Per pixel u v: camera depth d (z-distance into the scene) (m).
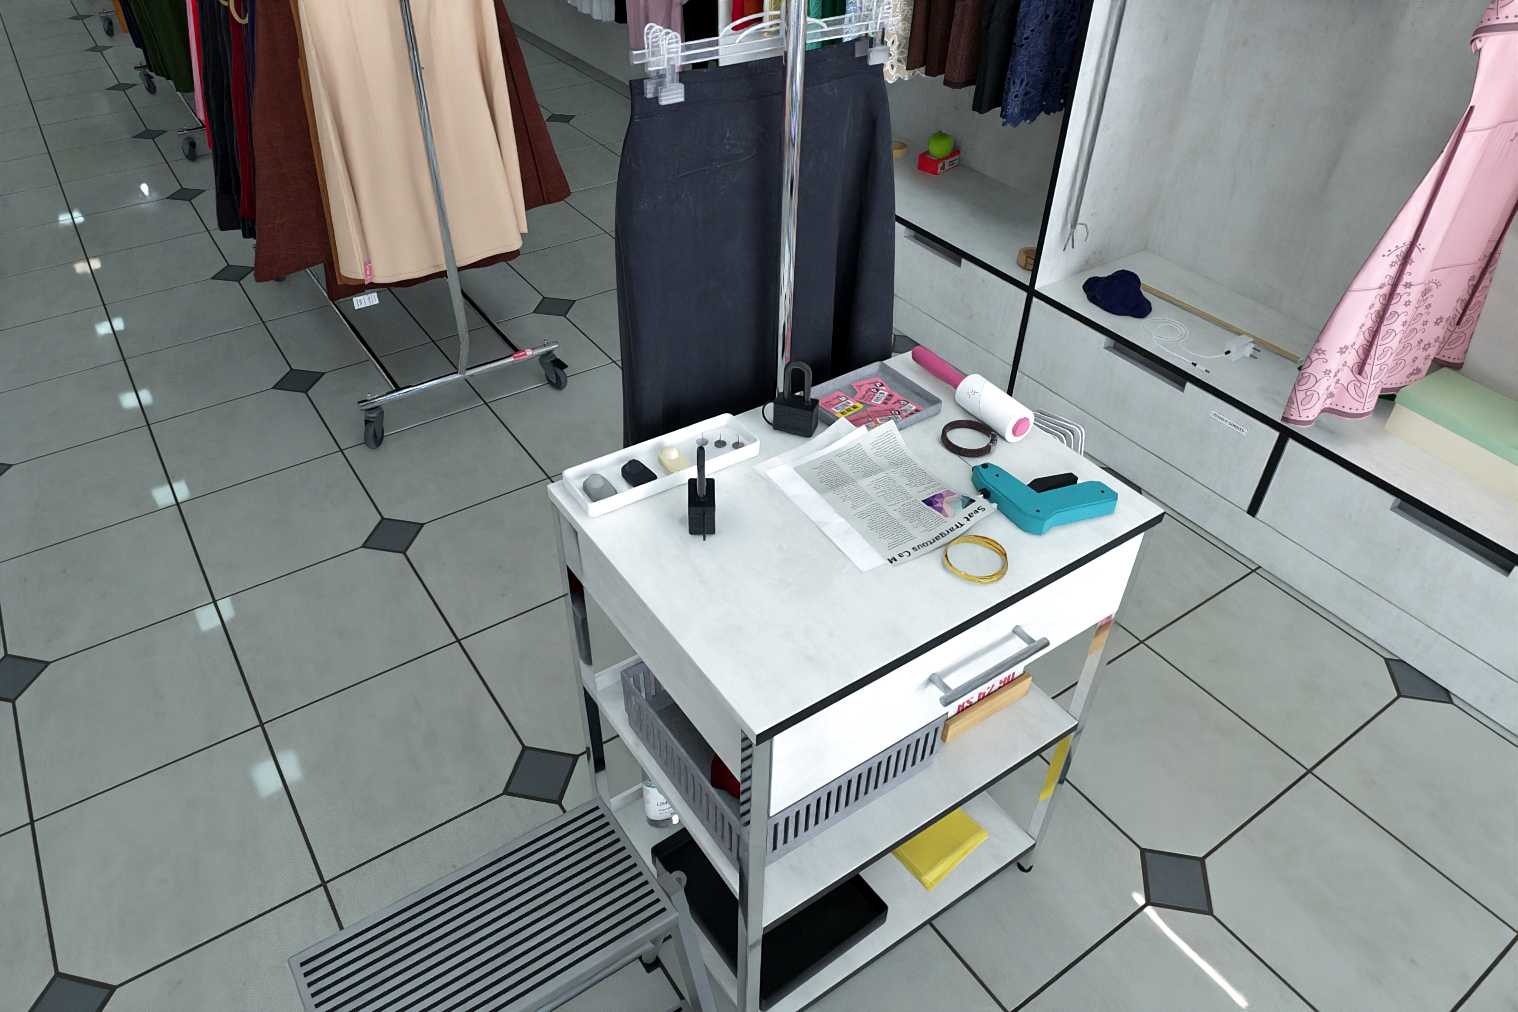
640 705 1.349
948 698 1.072
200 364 2.921
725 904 1.559
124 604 2.169
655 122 1.126
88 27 5.703
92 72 5.050
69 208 3.760
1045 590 1.152
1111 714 1.992
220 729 1.919
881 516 1.194
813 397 1.386
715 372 1.378
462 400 2.800
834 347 1.566
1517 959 1.609
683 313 1.295
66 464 2.545
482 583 2.243
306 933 1.612
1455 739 1.956
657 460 1.270
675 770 1.324
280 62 2.125
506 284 3.332
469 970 1.130
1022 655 1.121
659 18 3.826
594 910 1.190
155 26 3.835
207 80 2.667
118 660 2.046
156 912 1.631
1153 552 2.367
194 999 1.525
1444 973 1.591
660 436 1.278
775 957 1.495
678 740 1.417
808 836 1.289
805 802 1.230
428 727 1.935
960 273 2.818
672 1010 1.317
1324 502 2.136
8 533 2.338
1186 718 1.987
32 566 2.253
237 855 1.715
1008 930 1.642
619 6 4.304
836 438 1.304
